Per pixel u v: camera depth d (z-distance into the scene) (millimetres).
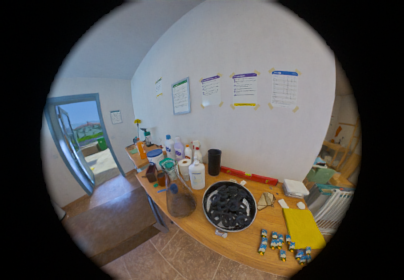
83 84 481
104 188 1003
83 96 548
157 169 612
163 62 602
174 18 290
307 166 273
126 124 1444
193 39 371
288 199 265
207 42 344
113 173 1511
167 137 721
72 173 487
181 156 706
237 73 359
